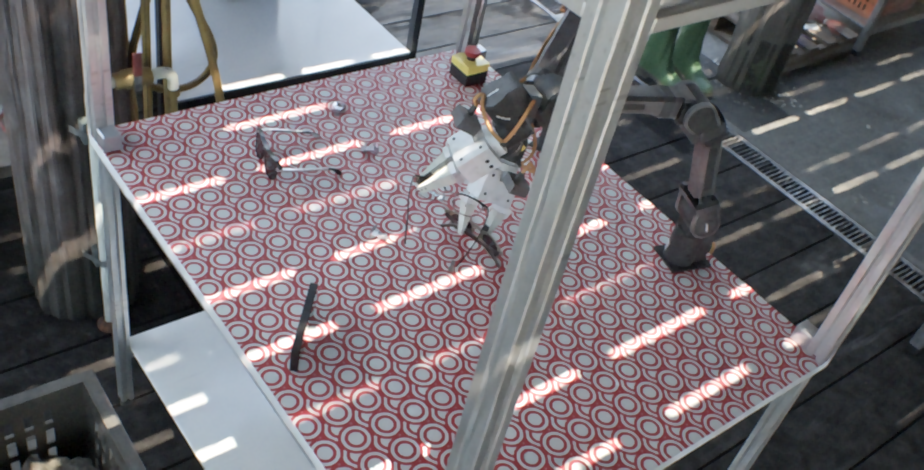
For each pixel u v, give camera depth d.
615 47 0.723
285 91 2.176
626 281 1.909
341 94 2.209
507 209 1.879
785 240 3.602
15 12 2.055
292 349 1.542
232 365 2.380
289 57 3.469
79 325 2.671
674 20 0.749
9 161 2.620
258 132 1.962
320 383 1.573
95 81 1.827
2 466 1.562
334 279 1.758
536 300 0.914
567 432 1.595
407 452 1.504
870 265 1.687
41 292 2.637
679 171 3.812
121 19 2.221
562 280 1.875
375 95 2.233
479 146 1.608
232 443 2.212
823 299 3.382
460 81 2.340
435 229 1.917
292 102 2.149
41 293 2.639
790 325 1.905
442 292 1.787
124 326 2.307
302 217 1.868
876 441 2.919
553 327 1.773
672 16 0.744
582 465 1.550
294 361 1.560
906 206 1.596
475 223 1.955
